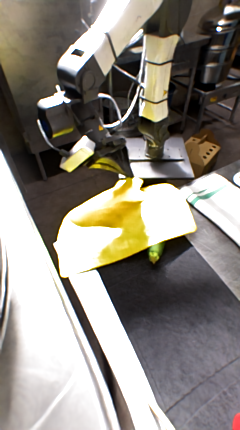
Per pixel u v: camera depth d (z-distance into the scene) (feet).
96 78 1.473
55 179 6.809
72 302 4.379
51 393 0.365
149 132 2.282
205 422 1.213
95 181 6.728
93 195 6.332
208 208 2.079
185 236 1.944
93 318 1.527
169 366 1.335
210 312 1.531
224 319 1.501
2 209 0.627
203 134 6.713
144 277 1.702
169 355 1.370
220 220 1.990
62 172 7.027
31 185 6.643
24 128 5.321
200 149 6.523
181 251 1.847
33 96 4.991
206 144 6.697
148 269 1.744
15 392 0.370
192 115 9.380
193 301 1.581
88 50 1.416
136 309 1.550
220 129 8.605
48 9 4.318
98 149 1.564
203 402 1.248
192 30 8.179
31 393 0.367
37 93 4.994
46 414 0.353
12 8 4.127
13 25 4.213
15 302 0.457
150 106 2.118
